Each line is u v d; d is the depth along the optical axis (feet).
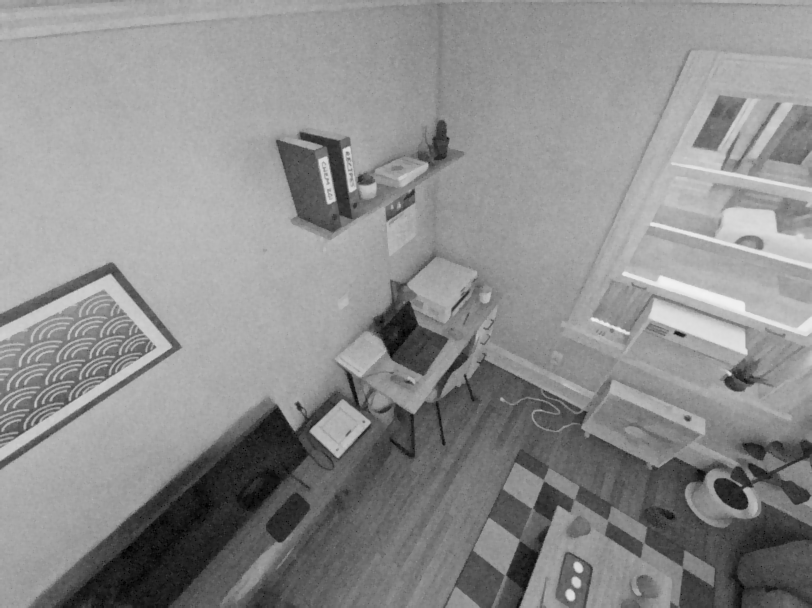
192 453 4.419
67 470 3.203
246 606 4.357
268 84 3.313
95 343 2.946
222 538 4.494
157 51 2.527
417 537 6.232
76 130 2.343
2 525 2.920
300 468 5.566
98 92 2.356
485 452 7.352
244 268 3.947
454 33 4.959
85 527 3.583
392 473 7.078
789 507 6.212
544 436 7.578
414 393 5.726
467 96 5.396
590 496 6.639
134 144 2.645
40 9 1.950
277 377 5.217
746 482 5.324
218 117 3.066
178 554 3.907
